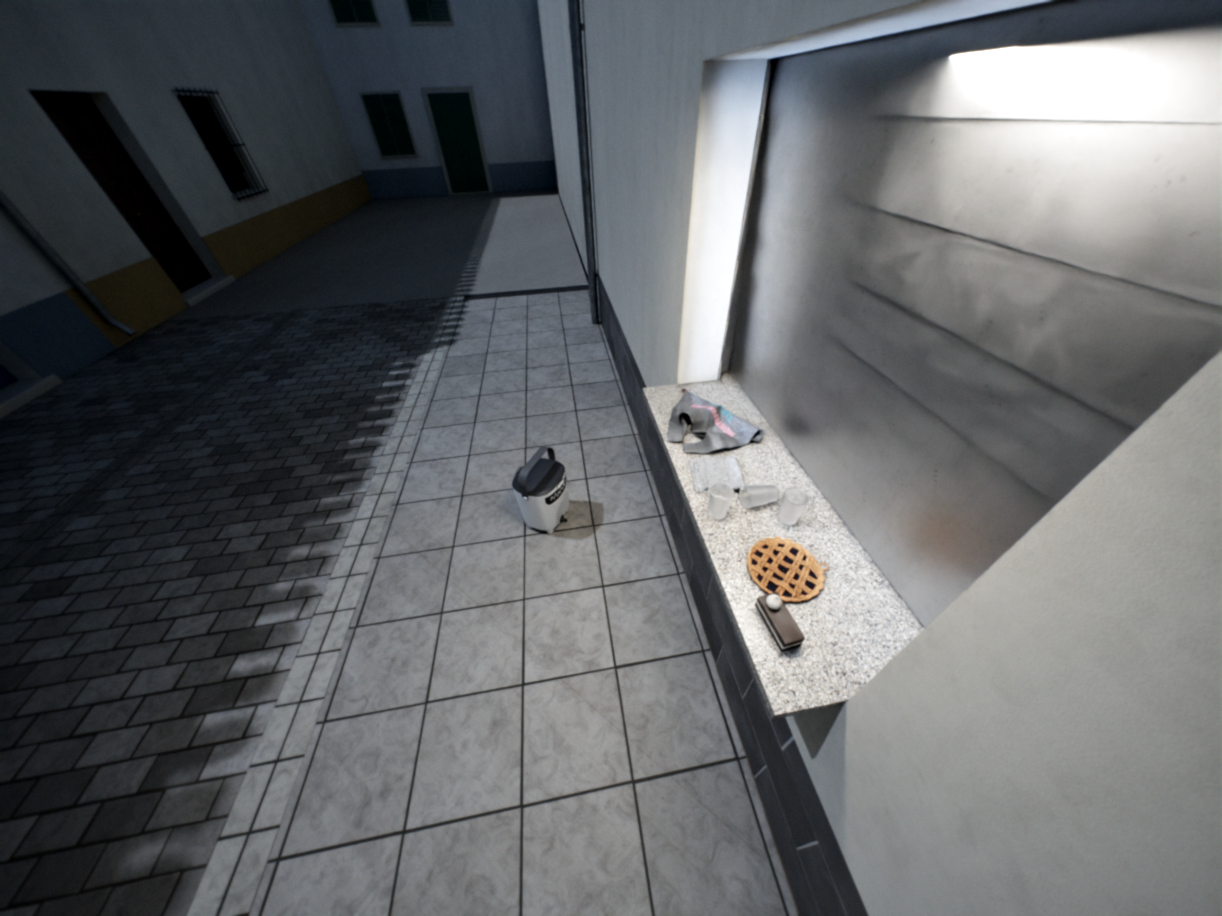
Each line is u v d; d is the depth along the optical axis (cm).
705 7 104.5
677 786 145.4
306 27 928.1
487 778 148.7
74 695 174.4
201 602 206.3
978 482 74.7
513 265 635.7
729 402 166.5
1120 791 39.6
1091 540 39.2
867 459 103.6
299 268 657.4
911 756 66.9
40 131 400.3
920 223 77.5
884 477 98.7
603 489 258.9
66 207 413.6
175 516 252.0
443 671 177.6
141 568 223.2
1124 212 49.5
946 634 57.0
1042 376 61.0
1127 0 46.4
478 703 167.5
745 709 145.8
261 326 478.7
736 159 126.4
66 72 429.8
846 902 93.7
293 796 146.3
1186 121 43.3
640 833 136.4
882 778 75.0
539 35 1003.6
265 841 137.4
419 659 181.7
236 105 673.1
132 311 463.2
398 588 209.3
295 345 435.8
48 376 378.6
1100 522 38.4
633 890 126.5
